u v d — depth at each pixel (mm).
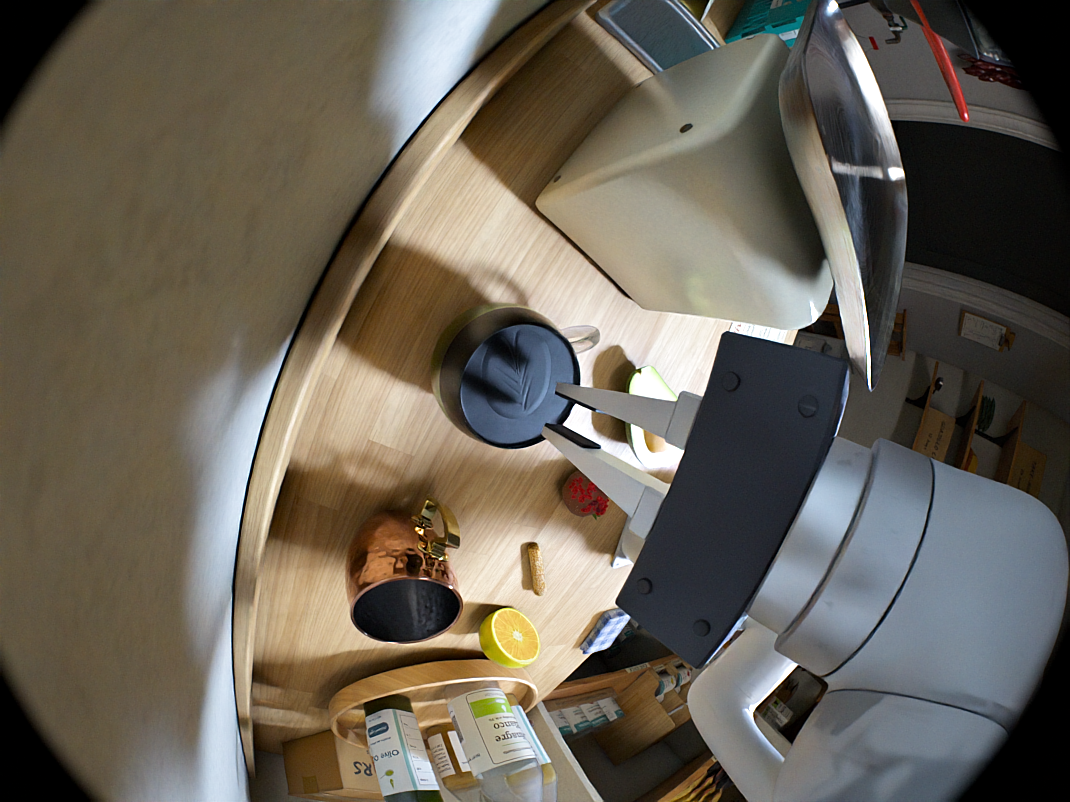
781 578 65
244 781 163
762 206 121
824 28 61
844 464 66
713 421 99
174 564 52
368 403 250
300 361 148
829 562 56
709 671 250
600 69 221
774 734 585
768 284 159
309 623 287
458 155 214
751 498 84
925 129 303
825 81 73
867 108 93
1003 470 435
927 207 548
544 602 418
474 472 308
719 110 98
